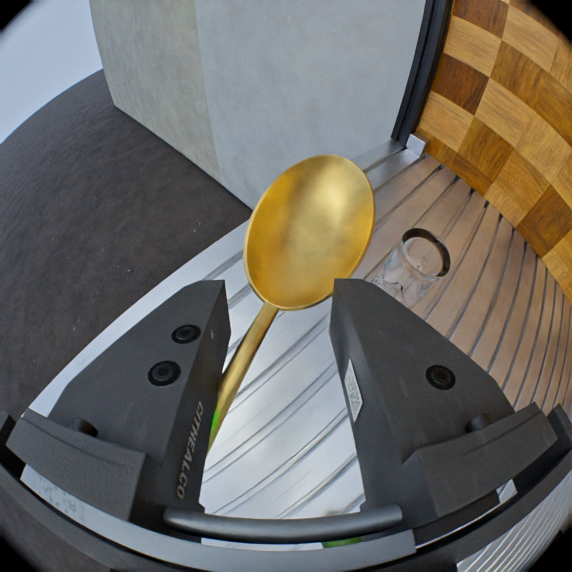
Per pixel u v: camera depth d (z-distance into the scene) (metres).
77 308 1.231
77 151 2.158
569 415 0.176
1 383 0.894
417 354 0.057
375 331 0.066
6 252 1.451
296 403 0.247
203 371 0.063
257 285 0.099
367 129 0.613
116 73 1.814
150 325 0.068
